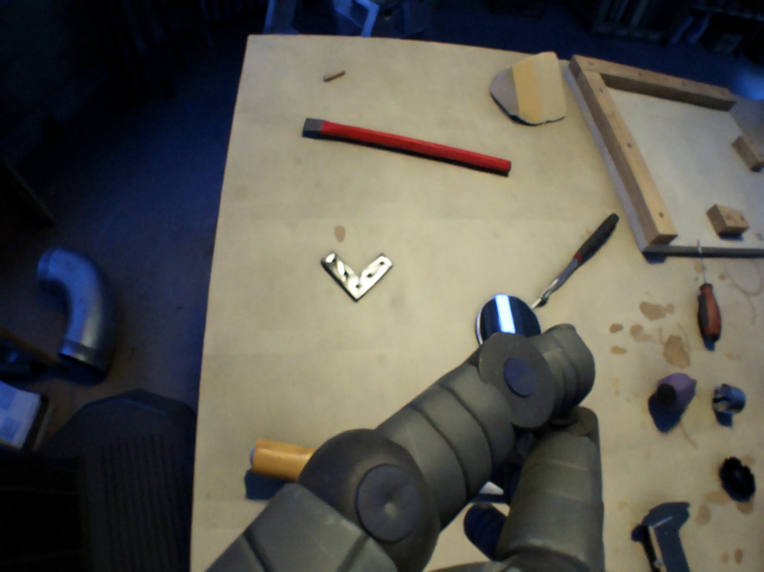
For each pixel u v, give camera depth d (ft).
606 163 1.902
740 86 8.437
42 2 4.322
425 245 1.552
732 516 1.185
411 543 0.192
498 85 1.961
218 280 1.389
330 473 0.206
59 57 4.843
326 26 6.949
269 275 1.421
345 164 1.691
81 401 3.673
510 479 0.466
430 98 1.956
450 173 1.737
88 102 5.518
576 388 0.307
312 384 1.267
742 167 2.025
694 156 1.988
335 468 0.207
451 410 0.247
